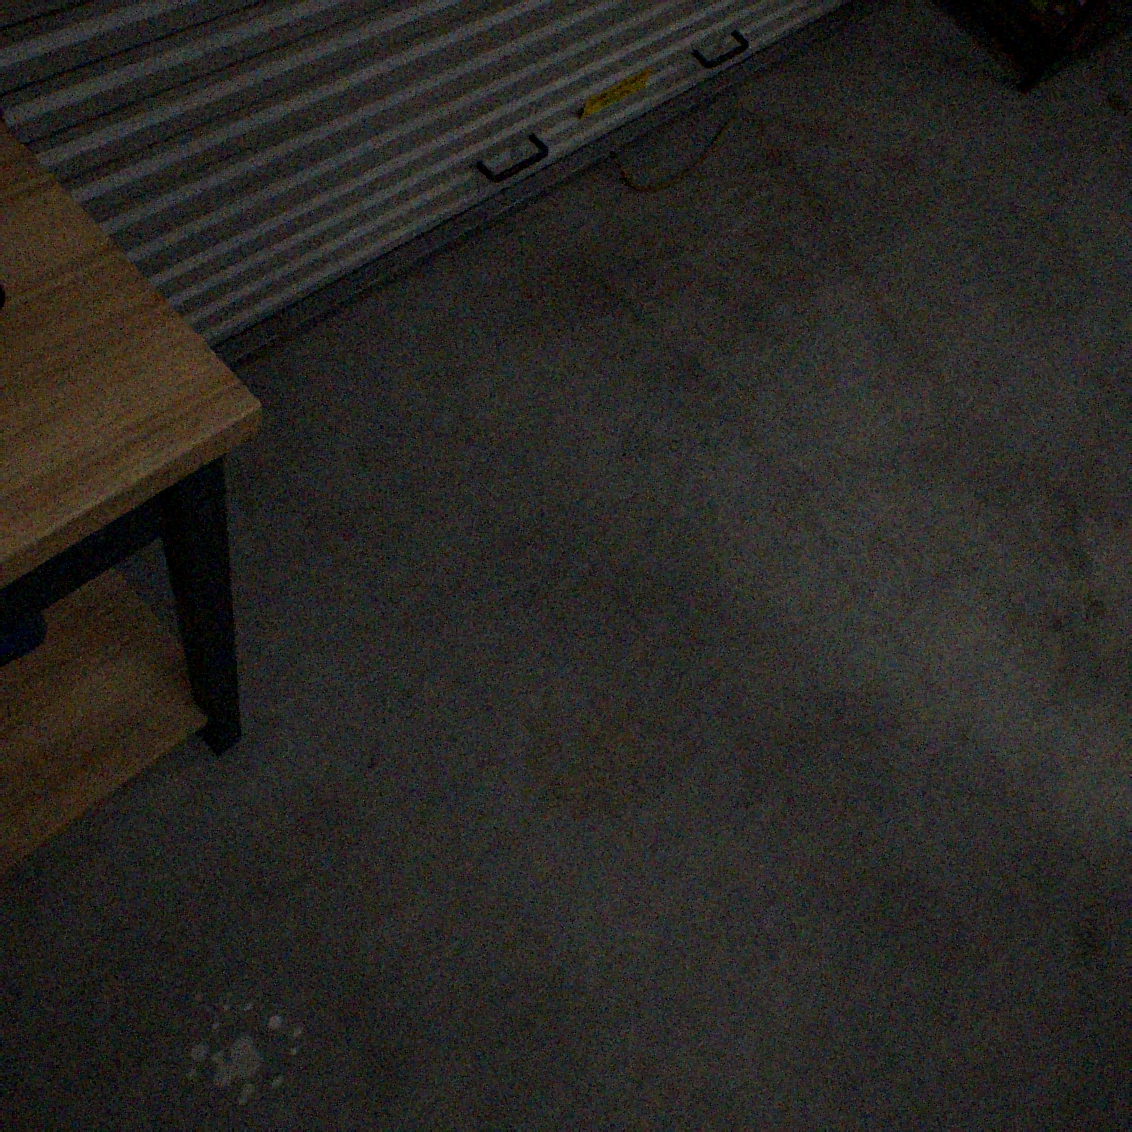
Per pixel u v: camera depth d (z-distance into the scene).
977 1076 1.558
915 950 1.613
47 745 1.209
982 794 1.769
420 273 1.878
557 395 1.855
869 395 2.083
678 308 2.029
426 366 1.798
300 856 1.407
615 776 1.587
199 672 1.117
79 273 0.668
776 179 2.273
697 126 2.269
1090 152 2.679
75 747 1.217
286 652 1.518
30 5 0.954
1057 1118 1.568
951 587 1.938
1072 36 2.545
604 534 1.763
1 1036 1.226
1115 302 2.447
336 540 1.614
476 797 1.511
